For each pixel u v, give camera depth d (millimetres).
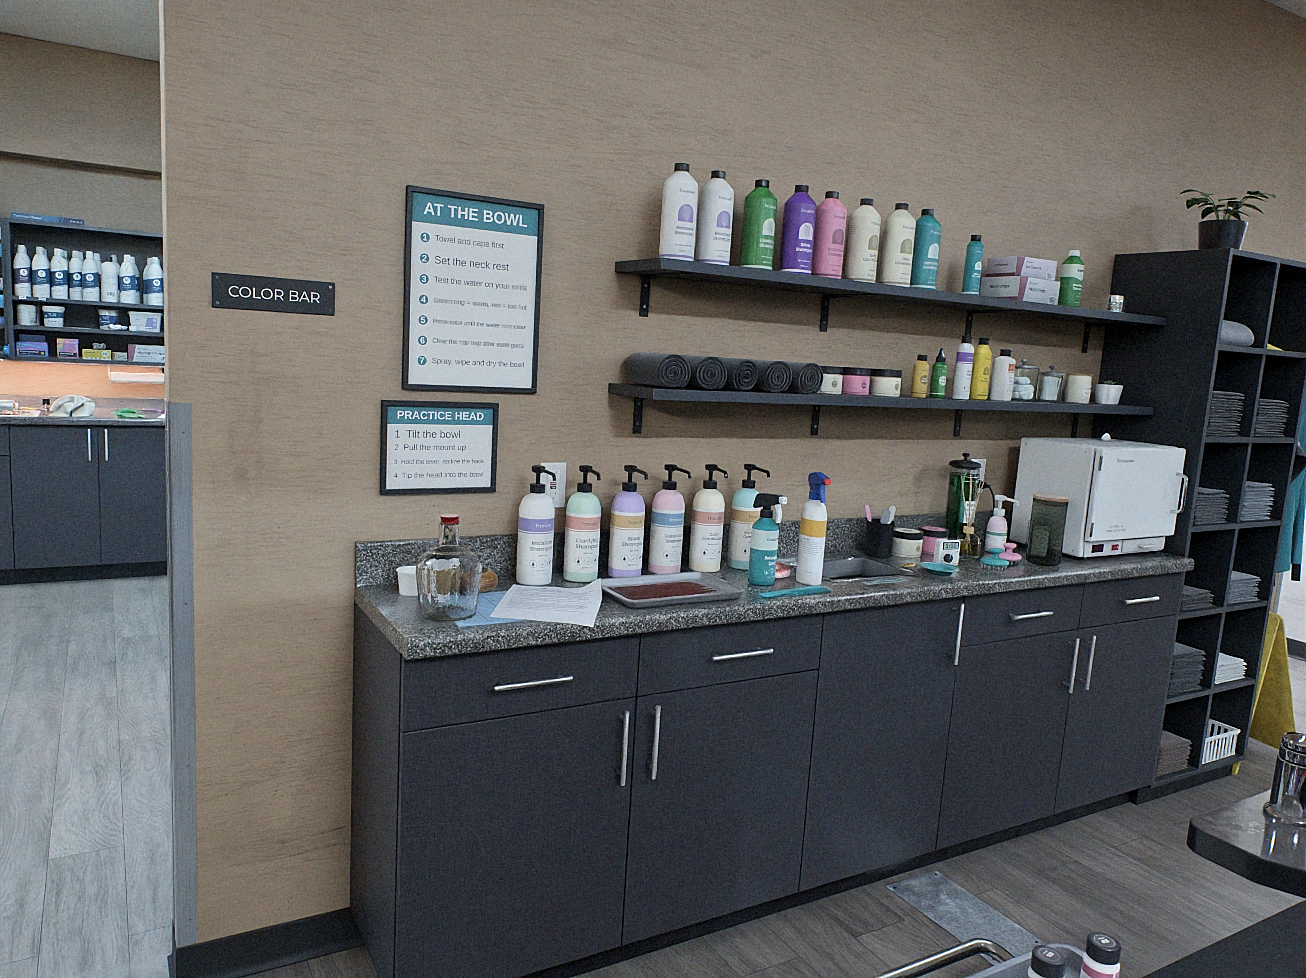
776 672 2288
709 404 2558
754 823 2330
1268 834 1152
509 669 1922
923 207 2834
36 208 5290
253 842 2125
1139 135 3285
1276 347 3306
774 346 2637
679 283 2451
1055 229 3144
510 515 2315
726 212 2304
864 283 2466
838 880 2625
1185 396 3113
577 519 2265
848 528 2857
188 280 1882
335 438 2075
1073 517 2941
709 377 2297
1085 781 3026
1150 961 2416
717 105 2423
